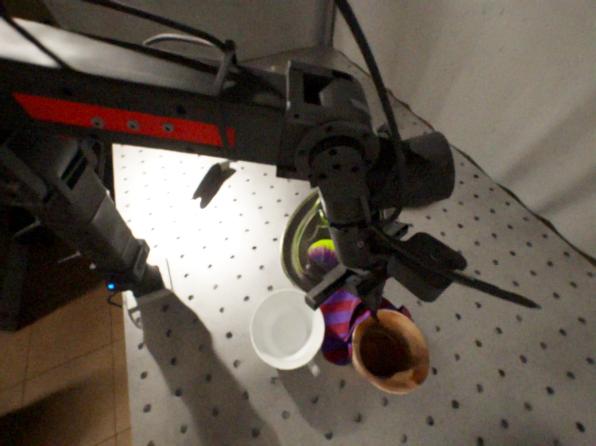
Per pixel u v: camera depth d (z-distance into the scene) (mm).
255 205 605
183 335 449
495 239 541
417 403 388
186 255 536
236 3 854
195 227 574
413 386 304
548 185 533
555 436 364
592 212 486
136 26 782
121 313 1217
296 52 1035
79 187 222
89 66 129
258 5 877
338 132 148
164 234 566
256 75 157
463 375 407
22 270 1333
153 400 397
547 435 364
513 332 440
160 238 560
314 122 144
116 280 375
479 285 145
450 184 192
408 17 697
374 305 306
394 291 484
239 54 985
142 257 406
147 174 670
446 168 187
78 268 1352
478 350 426
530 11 459
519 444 360
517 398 389
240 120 145
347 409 386
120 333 1167
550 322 448
